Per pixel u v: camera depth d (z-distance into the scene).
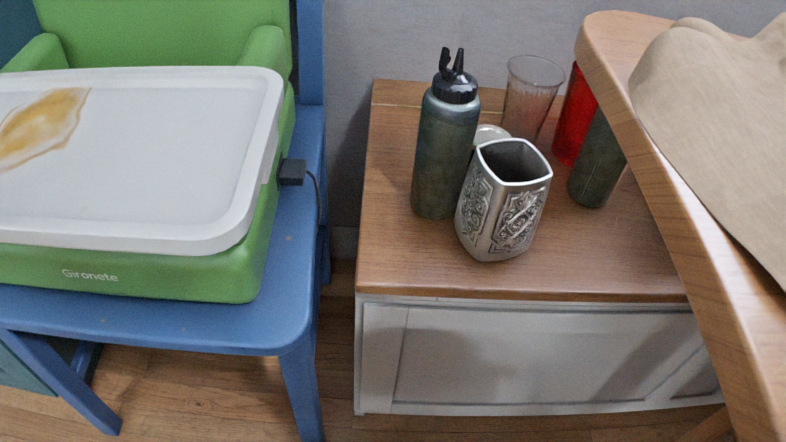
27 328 0.428
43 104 0.377
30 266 0.408
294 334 0.452
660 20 0.325
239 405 0.834
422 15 0.696
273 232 0.538
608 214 0.592
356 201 0.977
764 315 0.144
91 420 0.702
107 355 0.867
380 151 0.642
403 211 0.569
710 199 0.182
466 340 0.598
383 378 0.668
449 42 0.727
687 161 0.197
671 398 0.762
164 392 0.832
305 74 0.681
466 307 0.542
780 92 0.216
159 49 0.541
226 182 0.326
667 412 0.868
